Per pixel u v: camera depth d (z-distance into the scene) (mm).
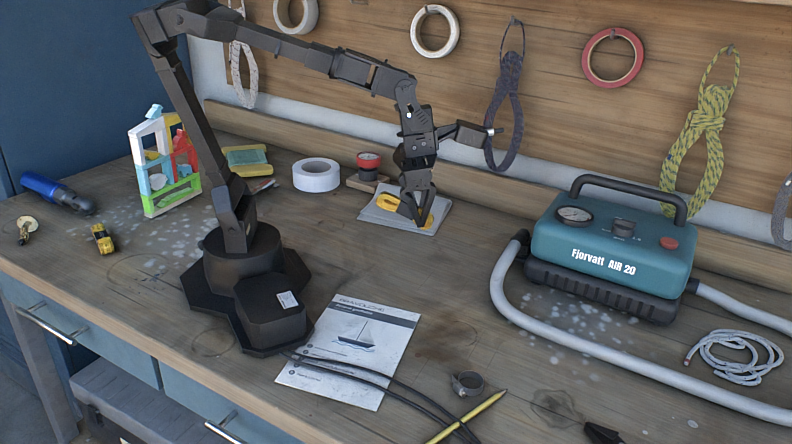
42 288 935
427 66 1149
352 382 746
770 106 874
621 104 986
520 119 1056
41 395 1315
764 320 886
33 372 1273
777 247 960
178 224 1096
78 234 1047
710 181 930
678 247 857
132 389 1289
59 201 1117
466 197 1232
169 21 687
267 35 722
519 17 1014
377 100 1247
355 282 951
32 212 1112
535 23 1004
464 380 762
